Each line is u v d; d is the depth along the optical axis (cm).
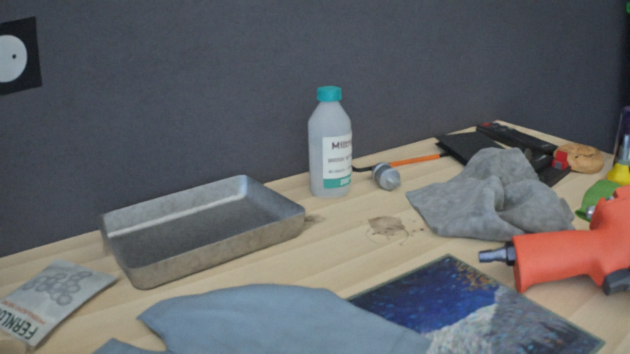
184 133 57.8
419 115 81.6
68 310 37.8
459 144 75.2
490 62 89.6
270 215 56.9
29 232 49.2
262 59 61.0
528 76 99.6
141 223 54.3
